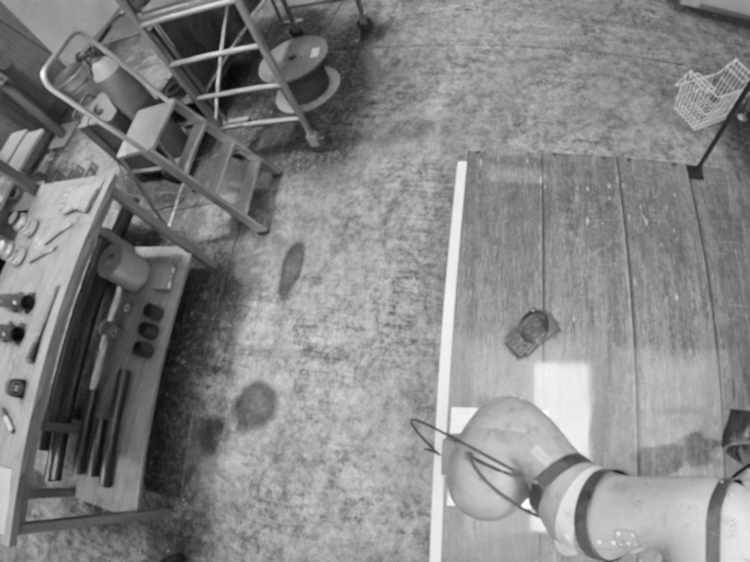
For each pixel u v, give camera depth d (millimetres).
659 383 1154
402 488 1726
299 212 2169
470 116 2367
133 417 1569
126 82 1607
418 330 1950
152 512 1529
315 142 2199
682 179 1377
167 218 2195
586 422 1123
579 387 1154
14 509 841
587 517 509
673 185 1368
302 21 2774
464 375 1167
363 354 1915
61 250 1142
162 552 1583
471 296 1240
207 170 2303
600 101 2412
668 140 2315
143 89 1740
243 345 1930
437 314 1974
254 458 1754
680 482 464
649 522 450
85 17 2606
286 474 1735
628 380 1158
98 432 1491
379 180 2223
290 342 1934
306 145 2328
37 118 2260
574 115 2368
